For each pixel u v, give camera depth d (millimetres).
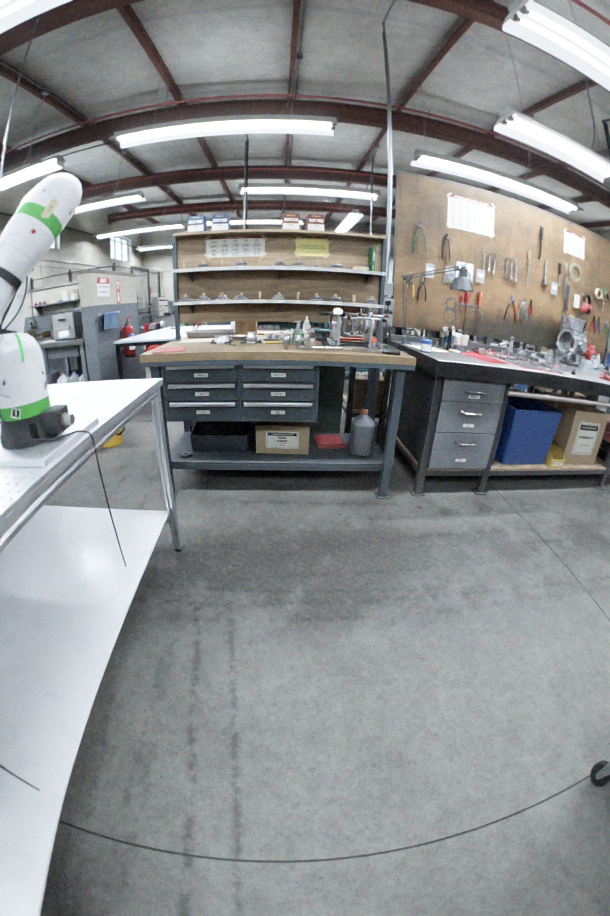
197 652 1157
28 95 1925
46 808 421
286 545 1749
